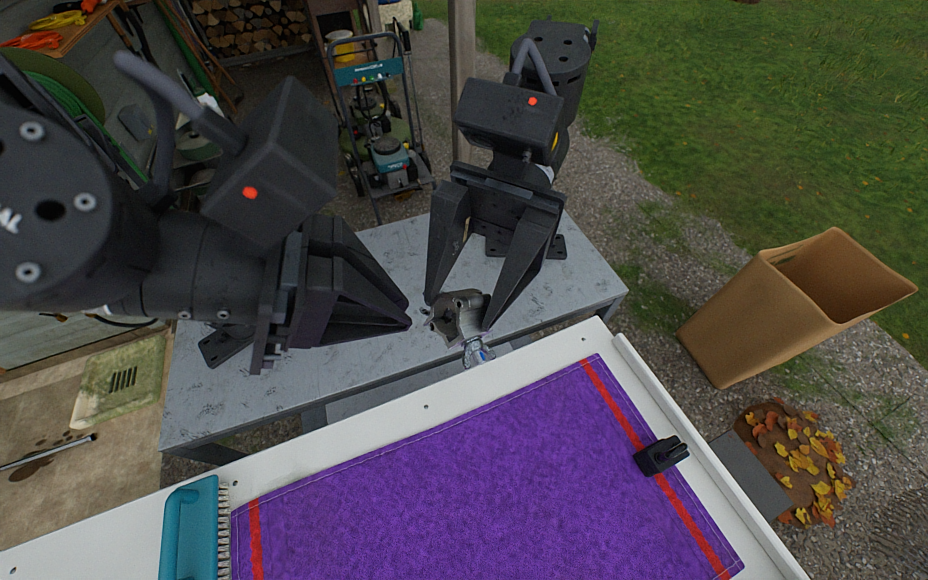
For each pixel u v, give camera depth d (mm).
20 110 89
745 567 421
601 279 740
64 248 92
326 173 136
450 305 310
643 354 1553
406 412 561
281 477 502
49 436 1354
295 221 140
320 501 478
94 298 118
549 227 252
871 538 1093
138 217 120
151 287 156
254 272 177
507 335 668
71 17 1299
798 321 1043
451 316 321
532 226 251
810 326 1010
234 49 3739
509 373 600
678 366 1511
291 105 138
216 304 172
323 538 450
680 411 522
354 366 628
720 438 780
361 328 248
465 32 1343
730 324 1297
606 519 458
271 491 490
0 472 1253
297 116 138
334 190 135
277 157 117
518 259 258
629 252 1938
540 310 695
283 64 3820
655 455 460
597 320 661
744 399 1409
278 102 135
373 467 506
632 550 435
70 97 1030
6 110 88
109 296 126
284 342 184
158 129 145
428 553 439
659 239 1997
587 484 486
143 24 2362
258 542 447
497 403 564
